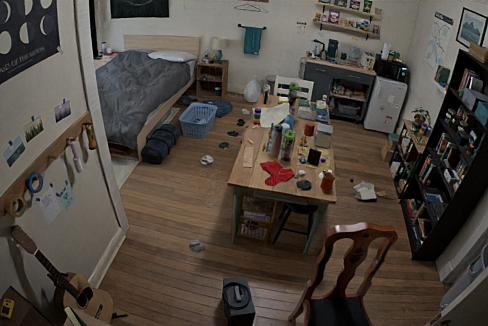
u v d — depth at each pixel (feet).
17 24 3.117
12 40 3.125
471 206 6.286
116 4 14.126
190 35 14.798
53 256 4.929
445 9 8.673
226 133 12.823
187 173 10.565
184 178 10.343
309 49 14.094
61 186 5.111
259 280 7.347
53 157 4.512
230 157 11.490
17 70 3.419
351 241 8.512
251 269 7.613
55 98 4.531
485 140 5.180
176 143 11.993
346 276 5.020
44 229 4.641
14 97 3.503
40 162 4.338
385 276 7.446
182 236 8.327
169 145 11.178
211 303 6.705
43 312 4.461
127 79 11.486
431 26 10.121
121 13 14.462
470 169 5.697
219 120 13.666
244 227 8.138
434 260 7.738
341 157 12.010
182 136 12.424
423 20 10.938
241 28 14.127
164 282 7.047
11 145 3.613
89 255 6.349
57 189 4.989
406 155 10.193
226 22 14.068
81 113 5.434
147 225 8.516
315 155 7.252
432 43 10.101
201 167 10.891
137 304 6.418
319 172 7.201
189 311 6.476
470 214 6.576
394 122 13.396
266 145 7.968
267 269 7.640
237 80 15.875
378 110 13.227
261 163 7.315
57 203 5.018
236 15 13.762
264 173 7.036
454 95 7.174
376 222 9.167
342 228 4.464
